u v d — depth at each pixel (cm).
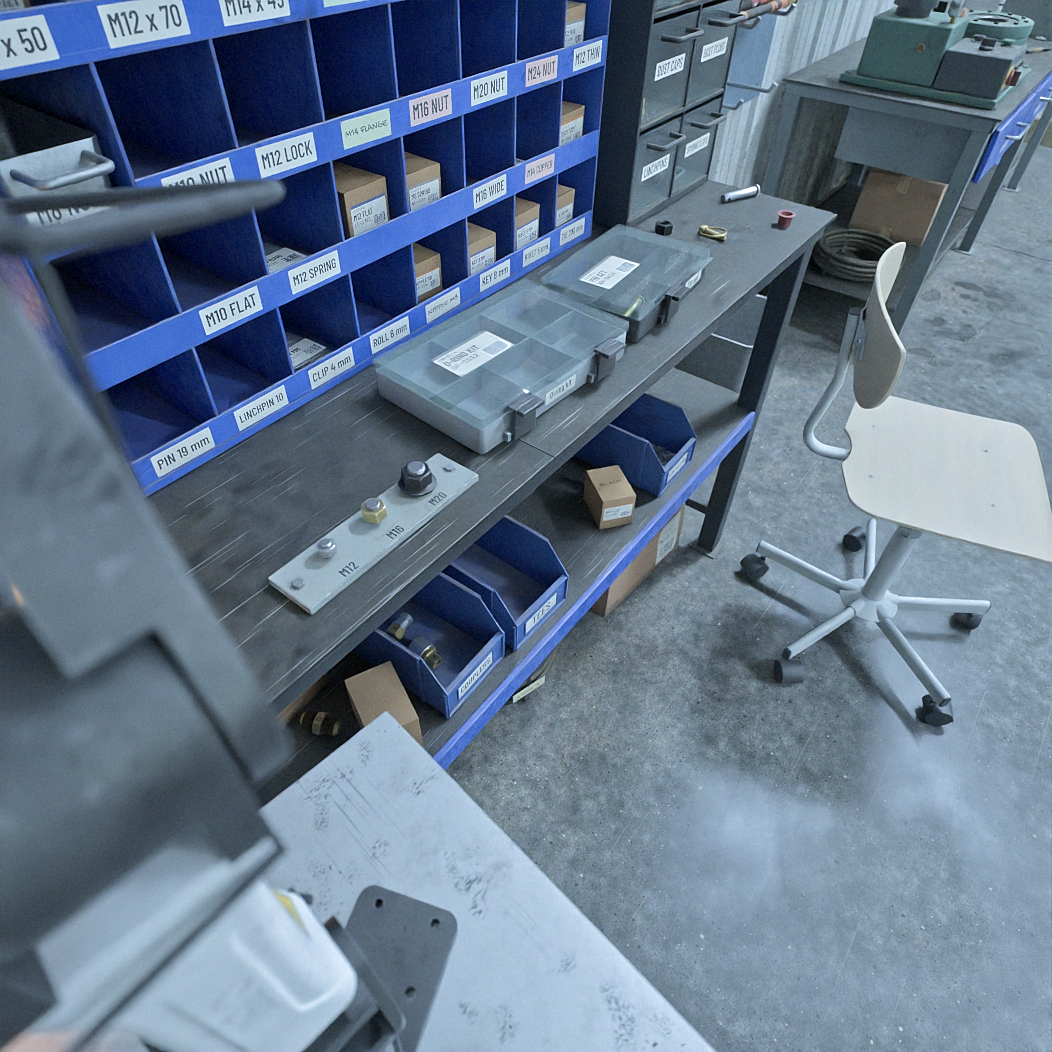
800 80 240.8
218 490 80.2
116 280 77.9
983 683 174.4
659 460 153.0
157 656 13.8
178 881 16.7
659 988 128.2
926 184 292.1
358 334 93.9
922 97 228.6
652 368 99.1
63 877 12.9
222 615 68.0
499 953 45.8
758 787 154.9
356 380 95.9
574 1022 43.3
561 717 166.0
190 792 14.2
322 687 113.4
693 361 242.0
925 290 318.1
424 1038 42.6
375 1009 34.1
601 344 93.6
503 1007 43.7
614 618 186.6
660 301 104.9
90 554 12.8
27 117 67.0
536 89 107.0
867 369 127.6
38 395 12.2
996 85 216.2
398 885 48.6
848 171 373.2
